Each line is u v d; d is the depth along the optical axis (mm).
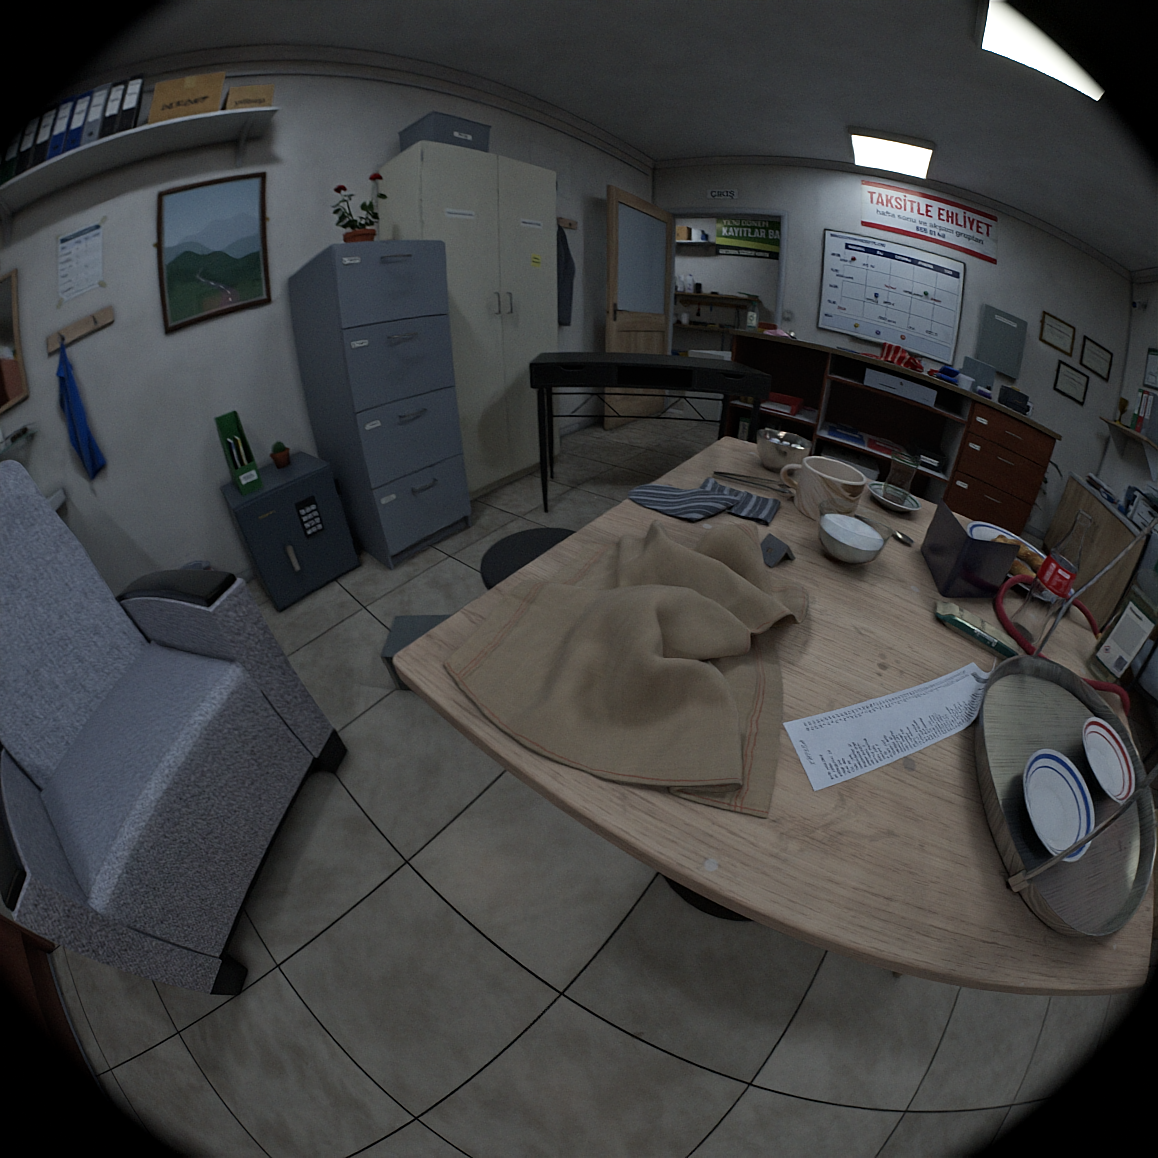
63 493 665
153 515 1089
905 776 204
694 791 219
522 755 246
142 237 544
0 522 267
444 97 1108
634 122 1757
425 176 1107
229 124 457
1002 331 1554
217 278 925
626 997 488
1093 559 1133
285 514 1305
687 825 203
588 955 570
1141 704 574
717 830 199
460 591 1543
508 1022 438
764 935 565
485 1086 305
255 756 615
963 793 179
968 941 92
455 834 791
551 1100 288
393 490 1507
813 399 2288
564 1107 274
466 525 1969
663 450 2905
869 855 166
